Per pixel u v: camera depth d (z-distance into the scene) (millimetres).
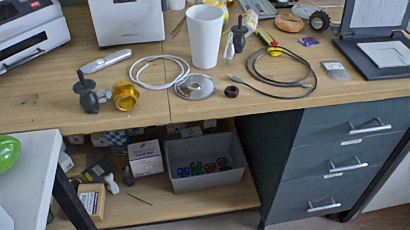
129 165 1365
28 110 668
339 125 836
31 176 540
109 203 1225
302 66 791
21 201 502
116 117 652
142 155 1246
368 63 783
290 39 891
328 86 732
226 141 1373
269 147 1065
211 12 740
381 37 886
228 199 1244
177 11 1020
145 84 722
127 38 835
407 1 823
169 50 842
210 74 762
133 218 1180
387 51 821
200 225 1410
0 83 740
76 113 661
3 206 494
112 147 1375
